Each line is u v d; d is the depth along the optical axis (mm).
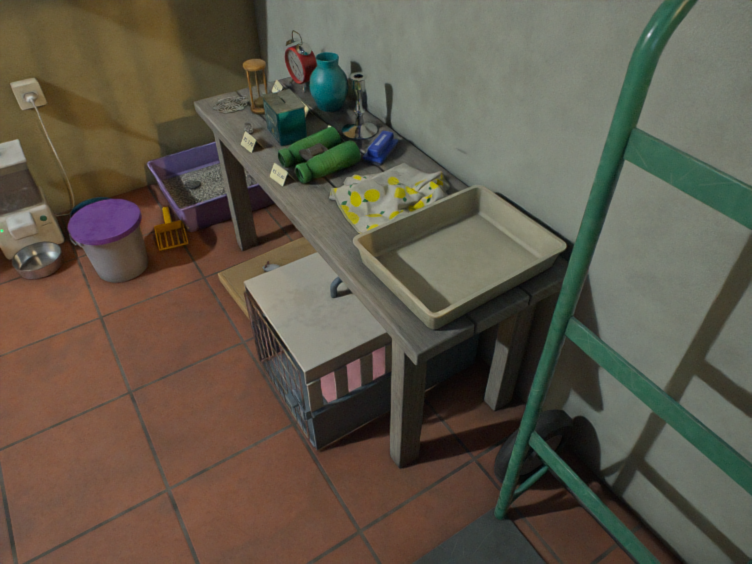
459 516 1203
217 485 1254
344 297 1266
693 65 753
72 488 1250
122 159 1990
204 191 2006
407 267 1063
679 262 884
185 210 1819
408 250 1098
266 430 1354
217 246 1844
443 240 1120
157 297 1676
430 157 1363
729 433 923
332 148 1282
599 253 1018
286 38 1807
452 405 1404
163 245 1848
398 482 1259
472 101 1158
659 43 531
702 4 716
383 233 1076
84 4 1667
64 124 1824
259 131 1439
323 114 1504
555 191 1053
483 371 1479
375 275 1053
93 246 1608
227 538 1171
